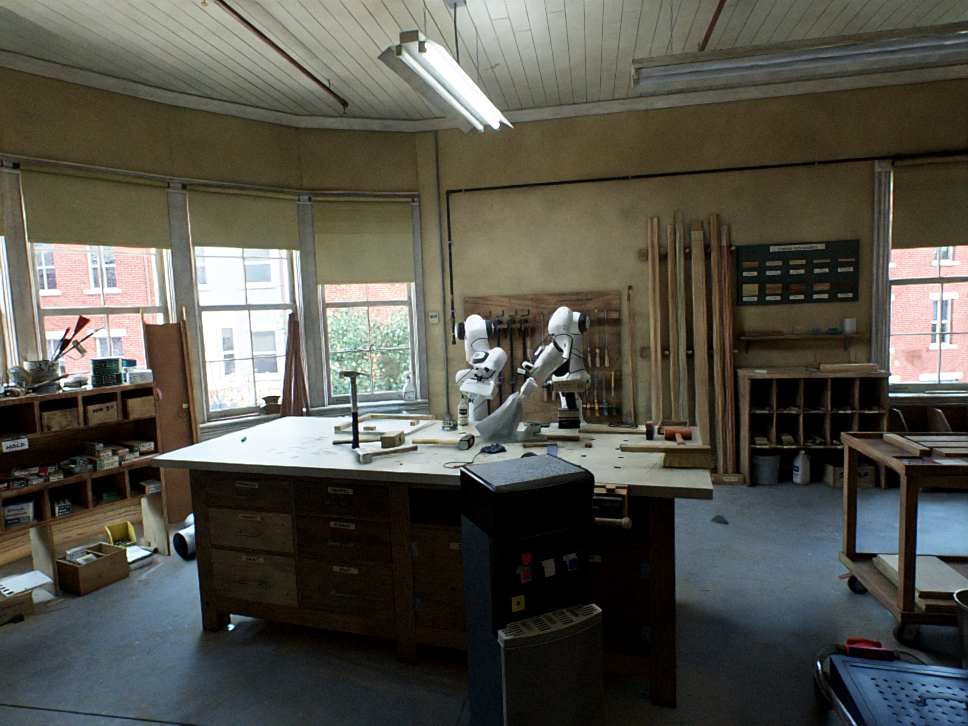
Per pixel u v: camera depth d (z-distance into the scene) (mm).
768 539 3529
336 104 4691
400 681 2304
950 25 2707
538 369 2671
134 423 3712
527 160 5060
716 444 4784
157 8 3153
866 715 1768
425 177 5239
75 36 3425
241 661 2480
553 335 2880
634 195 4926
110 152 4049
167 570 3417
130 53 3665
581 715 1589
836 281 4693
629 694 2175
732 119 4731
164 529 3611
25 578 3075
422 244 5304
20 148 3676
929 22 3662
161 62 3811
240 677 2370
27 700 2276
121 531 3901
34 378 3159
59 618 2904
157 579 3299
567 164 5002
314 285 5079
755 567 3167
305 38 3557
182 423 4288
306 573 2529
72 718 2161
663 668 2089
